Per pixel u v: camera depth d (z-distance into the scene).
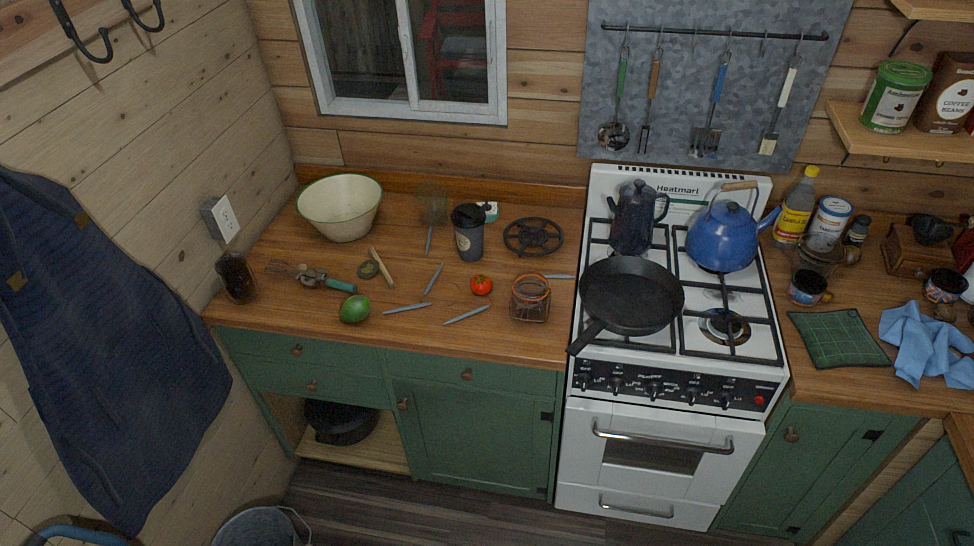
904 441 1.317
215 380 1.483
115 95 1.138
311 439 2.085
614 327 1.305
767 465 1.505
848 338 1.334
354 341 1.425
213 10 1.397
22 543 1.031
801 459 1.469
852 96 1.395
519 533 1.920
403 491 2.043
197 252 1.445
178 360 1.329
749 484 1.587
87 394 1.045
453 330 1.410
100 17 1.058
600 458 1.594
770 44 1.338
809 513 1.638
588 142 1.611
